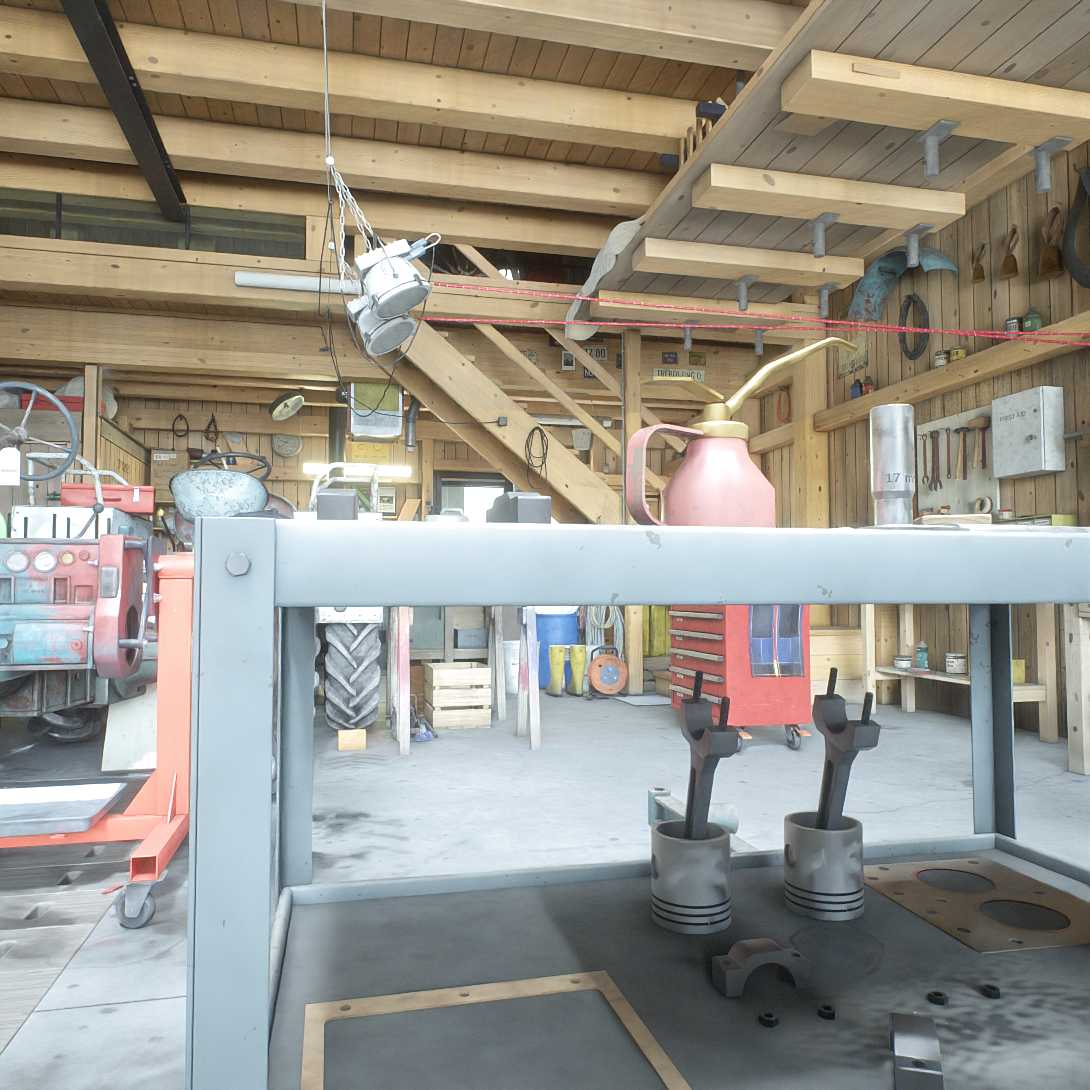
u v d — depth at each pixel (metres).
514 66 4.753
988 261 5.234
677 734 4.771
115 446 7.362
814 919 0.862
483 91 4.785
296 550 0.404
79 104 5.121
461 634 8.985
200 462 5.347
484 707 5.031
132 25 4.378
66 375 7.472
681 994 0.702
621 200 5.886
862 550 0.472
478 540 0.424
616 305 4.939
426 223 6.330
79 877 2.395
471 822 2.958
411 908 0.893
